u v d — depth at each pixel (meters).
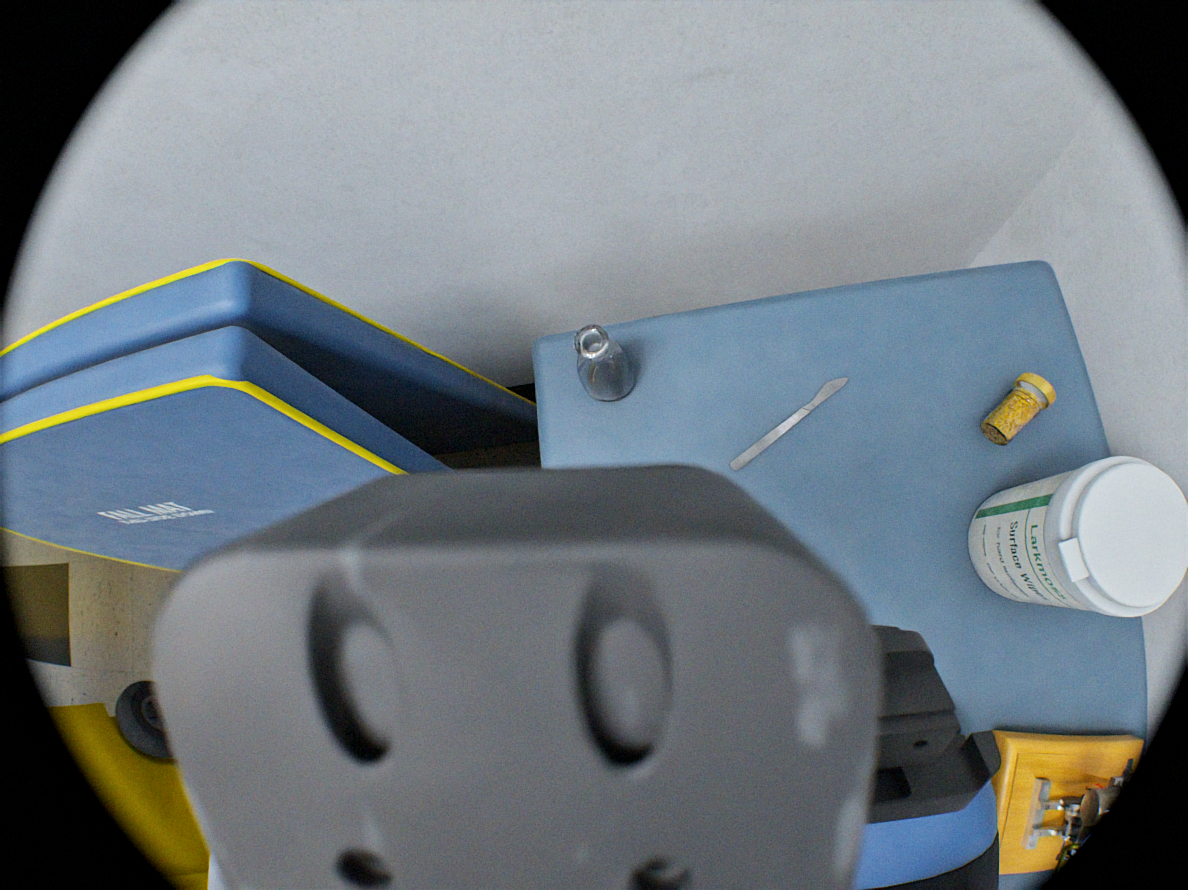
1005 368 0.517
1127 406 0.500
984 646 0.470
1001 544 0.425
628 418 0.573
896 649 0.104
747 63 0.410
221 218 0.506
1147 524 0.319
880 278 0.800
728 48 0.395
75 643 1.279
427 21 0.346
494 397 0.715
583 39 0.377
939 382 0.526
